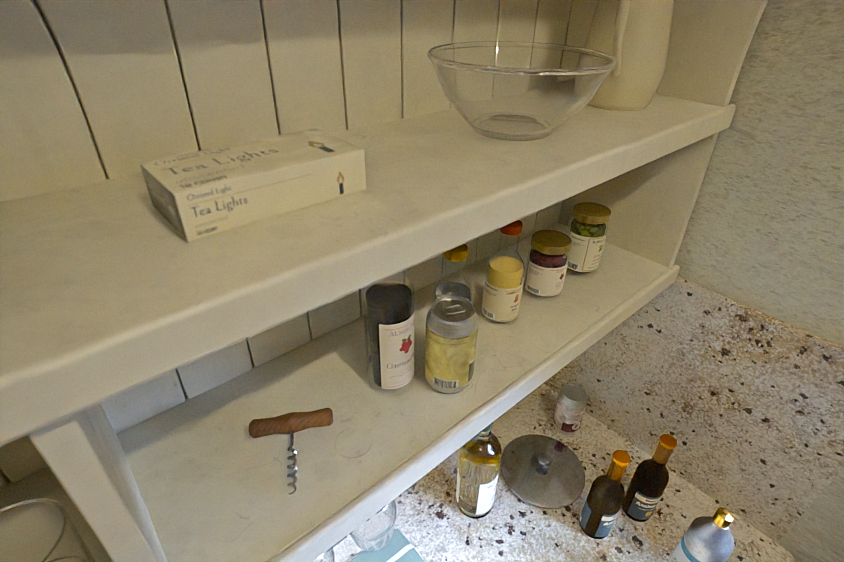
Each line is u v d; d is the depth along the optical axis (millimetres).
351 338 713
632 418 1119
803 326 794
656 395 1045
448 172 475
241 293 289
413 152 526
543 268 767
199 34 443
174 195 325
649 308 984
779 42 691
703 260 885
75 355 240
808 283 767
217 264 320
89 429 313
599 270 889
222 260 325
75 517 476
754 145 757
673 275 892
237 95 490
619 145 543
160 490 502
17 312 273
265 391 623
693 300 906
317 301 331
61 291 291
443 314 572
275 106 525
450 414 594
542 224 1012
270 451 546
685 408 1001
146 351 263
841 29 650
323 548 476
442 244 396
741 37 689
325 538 470
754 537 958
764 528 959
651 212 888
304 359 674
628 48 645
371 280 357
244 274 310
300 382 637
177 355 277
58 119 401
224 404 603
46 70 384
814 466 844
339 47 541
